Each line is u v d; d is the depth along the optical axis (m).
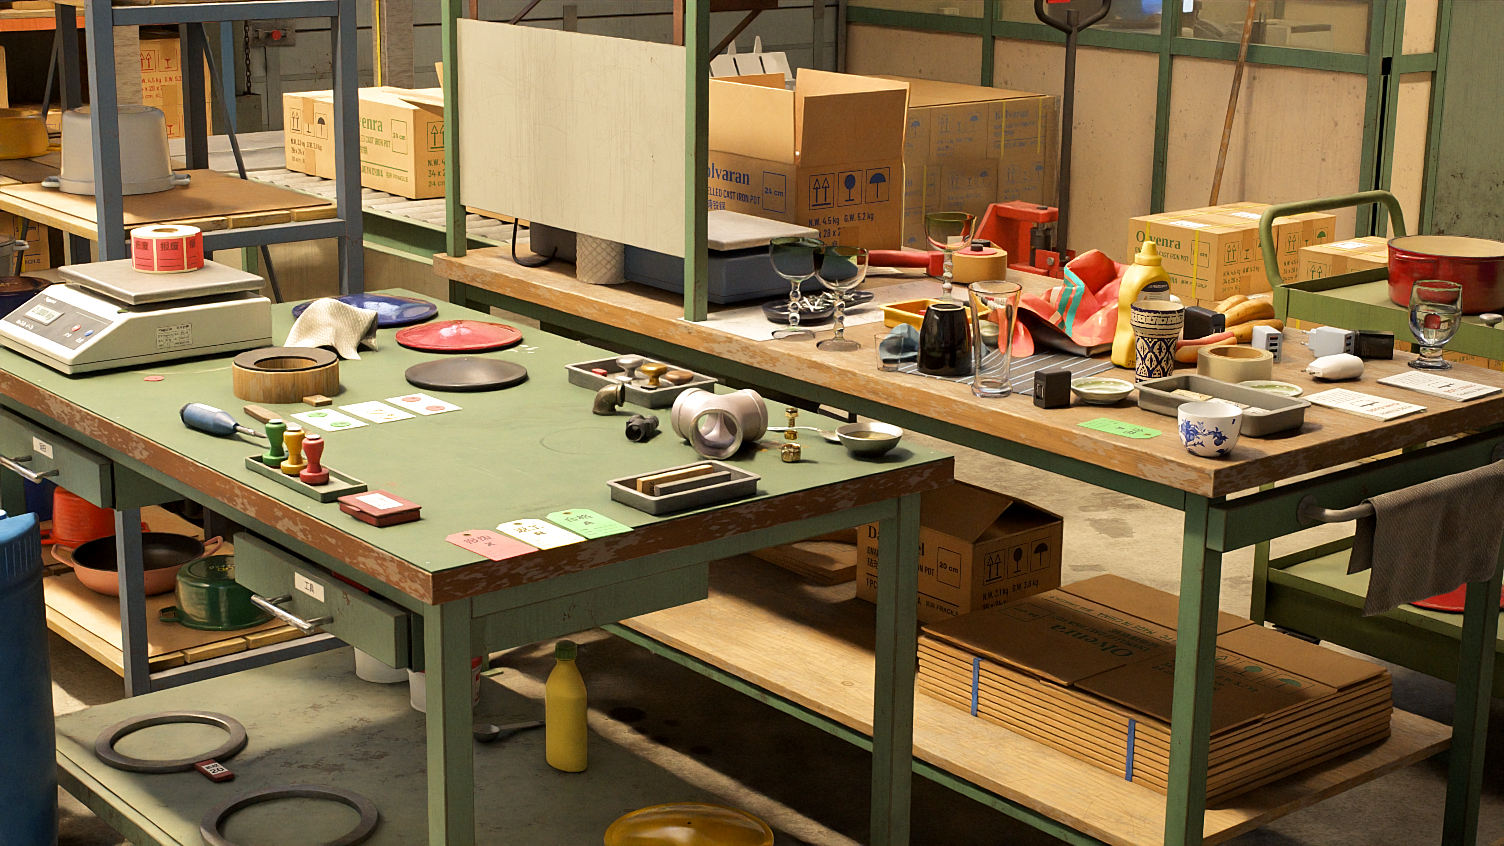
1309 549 4.484
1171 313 3.290
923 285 4.070
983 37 8.537
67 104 5.043
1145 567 5.235
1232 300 3.672
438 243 4.671
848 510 2.891
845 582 4.240
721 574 4.277
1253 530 2.980
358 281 4.183
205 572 4.302
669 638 3.950
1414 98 7.381
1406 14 7.260
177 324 3.379
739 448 2.971
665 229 3.782
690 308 3.736
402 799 3.386
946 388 3.311
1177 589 5.084
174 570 4.436
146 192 4.257
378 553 2.543
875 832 3.084
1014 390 3.296
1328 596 4.260
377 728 3.654
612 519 2.654
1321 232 6.796
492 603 2.558
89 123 4.210
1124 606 3.782
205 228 4.004
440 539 2.570
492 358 3.463
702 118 3.659
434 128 4.966
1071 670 3.487
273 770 3.485
